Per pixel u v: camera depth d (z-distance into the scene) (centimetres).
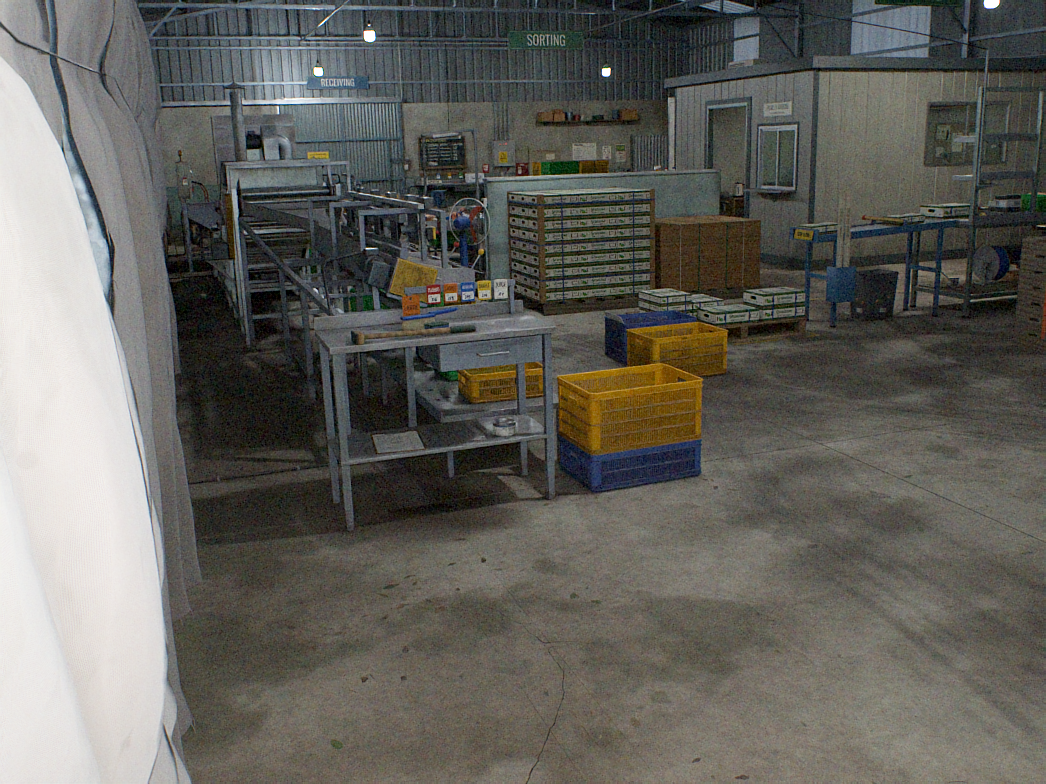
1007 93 1253.6
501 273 1025.2
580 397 456.9
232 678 304.2
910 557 376.8
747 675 297.3
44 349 63.7
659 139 1931.1
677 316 760.6
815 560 377.1
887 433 536.5
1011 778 244.8
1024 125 1275.0
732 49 2111.2
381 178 2095.3
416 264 501.3
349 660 313.3
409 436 444.9
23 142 64.8
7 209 59.9
